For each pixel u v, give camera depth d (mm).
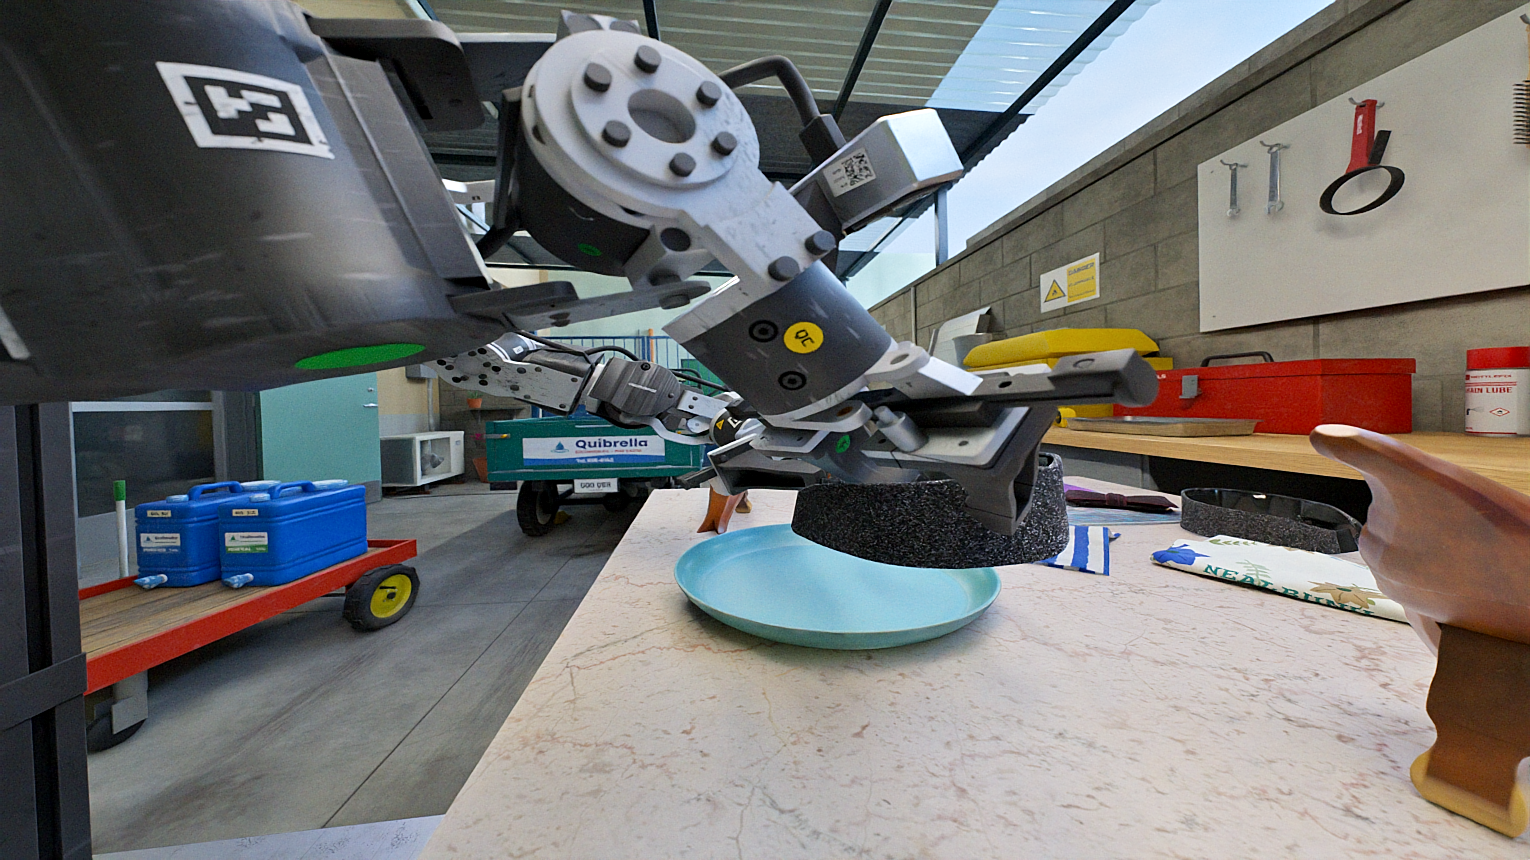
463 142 2781
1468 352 846
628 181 106
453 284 109
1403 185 955
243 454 2946
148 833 835
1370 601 318
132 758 1017
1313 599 338
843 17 4969
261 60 91
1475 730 171
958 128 2557
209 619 1173
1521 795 158
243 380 113
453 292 108
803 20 4999
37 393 107
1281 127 1154
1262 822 167
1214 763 194
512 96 102
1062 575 402
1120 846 159
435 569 2179
